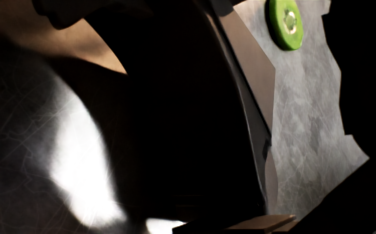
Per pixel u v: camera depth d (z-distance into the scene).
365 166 0.083
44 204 0.112
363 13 0.089
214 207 0.141
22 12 0.117
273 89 0.148
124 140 0.140
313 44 0.323
